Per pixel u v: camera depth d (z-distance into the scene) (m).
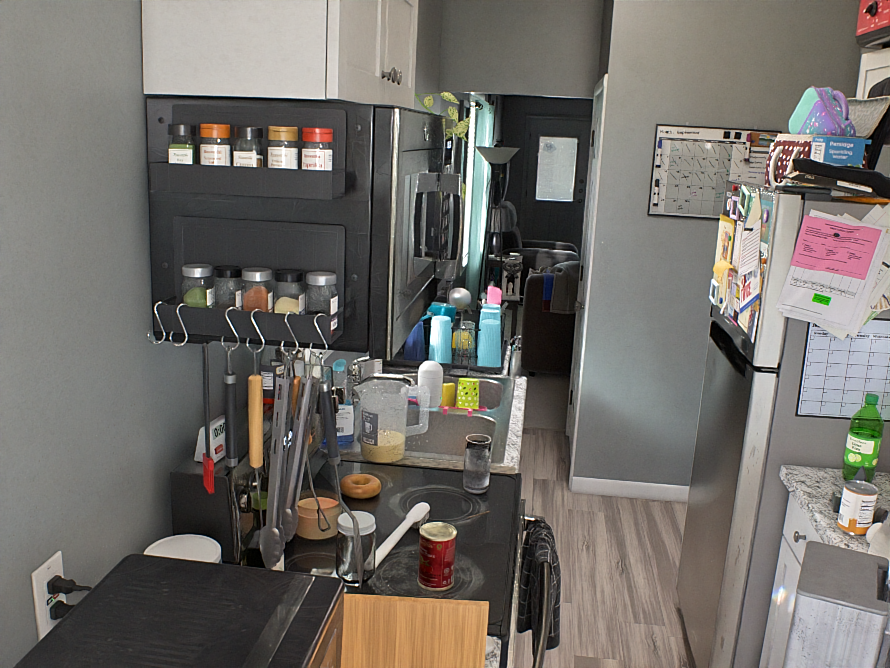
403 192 1.381
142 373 1.410
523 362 6.261
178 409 1.568
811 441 2.335
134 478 1.406
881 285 2.201
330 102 1.301
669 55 3.762
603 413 4.197
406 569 1.692
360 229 1.339
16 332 1.050
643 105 3.828
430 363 2.567
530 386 6.107
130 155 1.310
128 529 1.396
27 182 1.048
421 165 1.555
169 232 1.381
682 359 4.082
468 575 1.680
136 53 1.300
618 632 3.080
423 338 3.132
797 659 0.863
